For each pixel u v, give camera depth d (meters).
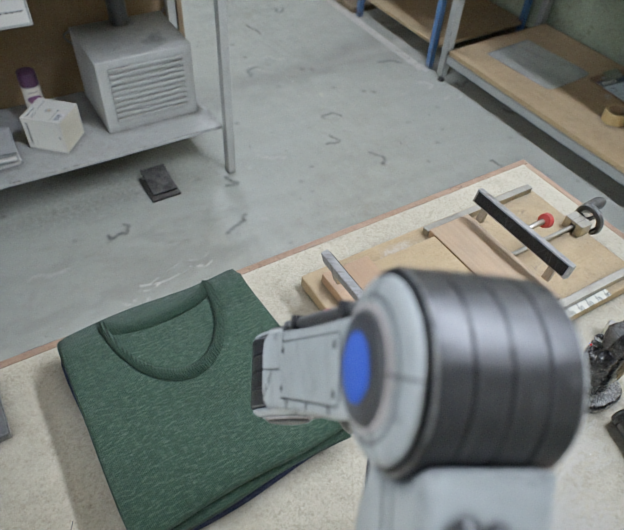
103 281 2.079
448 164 2.631
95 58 2.120
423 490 0.174
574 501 0.700
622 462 0.736
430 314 0.173
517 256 0.939
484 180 1.103
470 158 2.668
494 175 1.116
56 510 0.666
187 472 0.639
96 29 2.264
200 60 3.145
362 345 0.190
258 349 0.400
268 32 3.394
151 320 0.770
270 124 2.778
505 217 0.899
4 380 0.773
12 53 2.326
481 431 0.172
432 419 0.167
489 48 3.017
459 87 3.080
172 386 0.709
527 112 2.691
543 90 2.761
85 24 2.285
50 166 2.152
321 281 0.884
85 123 2.342
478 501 0.176
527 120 2.897
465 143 2.745
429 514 0.173
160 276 2.106
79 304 2.005
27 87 2.202
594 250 0.956
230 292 0.812
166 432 0.668
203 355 0.741
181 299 0.801
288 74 3.092
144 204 2.360
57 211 2.309
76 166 2.166
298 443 0.667
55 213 2.300
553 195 1.082
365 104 2.932
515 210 1.015
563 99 2.714
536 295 0.192
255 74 3.076
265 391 0.380
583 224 0.965
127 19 2.298
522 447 0.178
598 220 0.970
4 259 2.127
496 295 0.186
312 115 2.845
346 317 0.271
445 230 0.947
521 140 2.780
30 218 2.275
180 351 0.744
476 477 0.176
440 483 0.173
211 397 0.702
